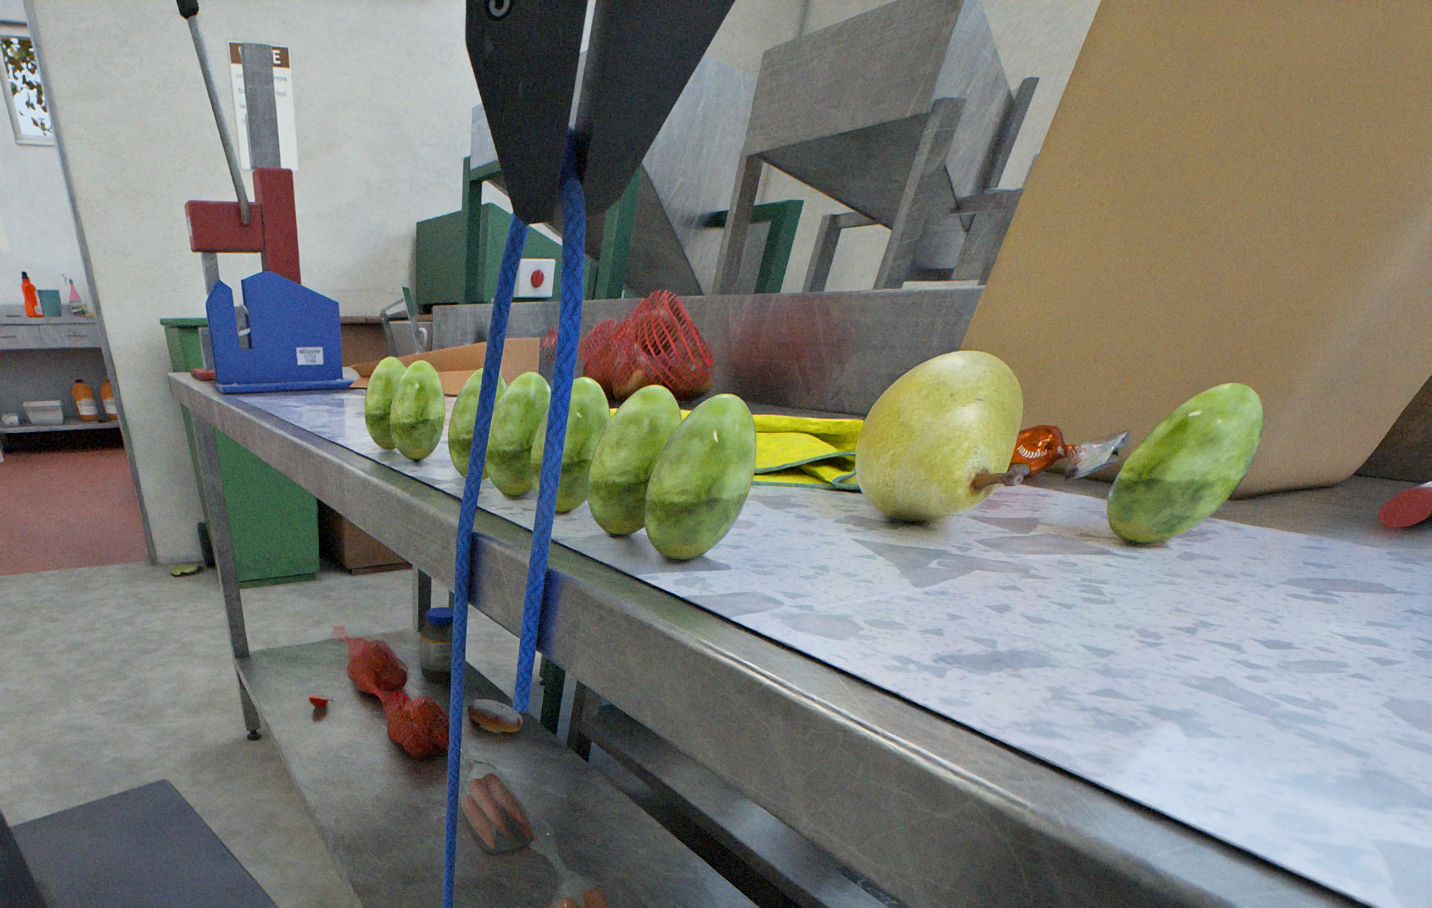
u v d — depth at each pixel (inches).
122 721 78.44
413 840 44.51
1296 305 14.01
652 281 54.05
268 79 42.06
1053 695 7.69
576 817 46.35
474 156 52.17
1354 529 13.46
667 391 11.64
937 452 12.06
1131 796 6.09
